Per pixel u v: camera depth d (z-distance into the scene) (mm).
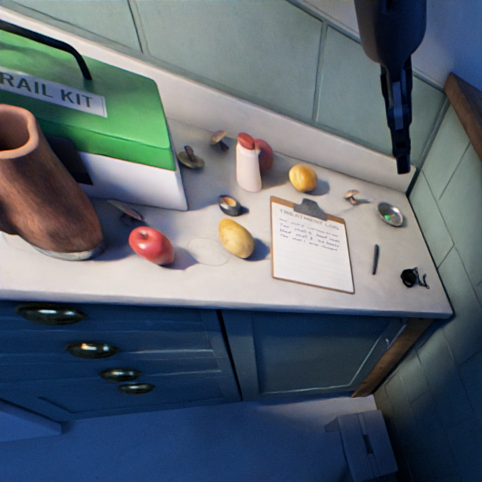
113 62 591
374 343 1064
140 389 867
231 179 711
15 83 429
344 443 1279
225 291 595
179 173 610
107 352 669
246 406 1372
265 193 745
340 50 677
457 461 1068
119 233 542
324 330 882
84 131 457
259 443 1337
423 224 1034
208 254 608
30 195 389
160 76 626
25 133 390
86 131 457
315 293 699
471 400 954
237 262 633
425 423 1229
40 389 757
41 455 1004
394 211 964
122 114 493
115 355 711
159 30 580
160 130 517
